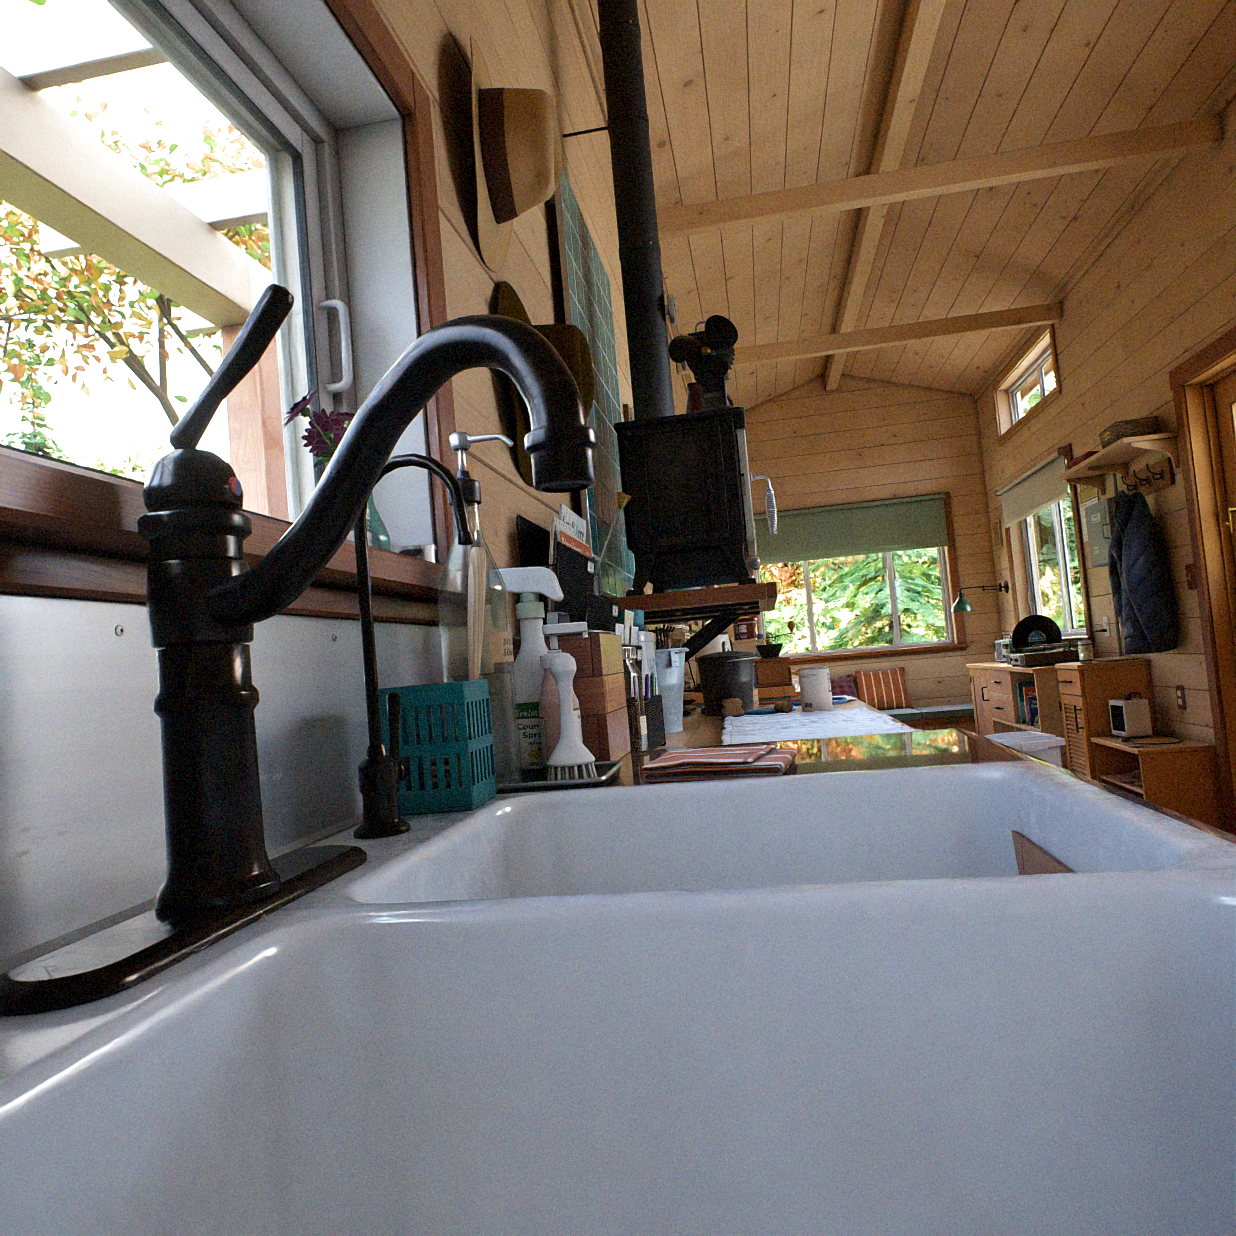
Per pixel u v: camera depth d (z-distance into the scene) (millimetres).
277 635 692
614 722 1098
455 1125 409
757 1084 389
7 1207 258
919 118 3882
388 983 422
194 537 445
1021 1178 367
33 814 450
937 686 7281
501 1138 405
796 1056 387
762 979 393
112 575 505
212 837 437
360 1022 421
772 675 3205
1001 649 6257
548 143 1344
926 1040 379
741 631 3950
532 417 353
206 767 439
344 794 775
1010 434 6414
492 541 1298
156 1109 320
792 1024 389
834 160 4092
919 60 3311
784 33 3101
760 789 758
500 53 1642
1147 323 4166
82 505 440
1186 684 4121
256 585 426
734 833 757
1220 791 3891
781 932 394
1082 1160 364
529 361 353
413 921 425
